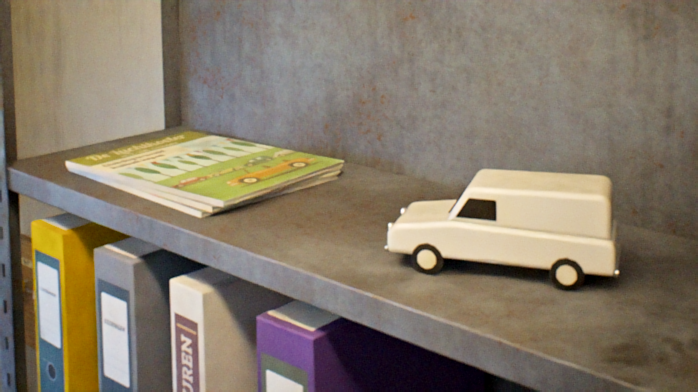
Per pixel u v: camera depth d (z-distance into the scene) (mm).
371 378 896
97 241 1165
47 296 1164
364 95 1177
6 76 1236
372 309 774
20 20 1814
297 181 1074
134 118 1564
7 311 1228
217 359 959
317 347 837
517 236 784
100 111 1636
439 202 873
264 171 1097
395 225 825
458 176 1083
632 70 924
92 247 1161
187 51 1426
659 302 746
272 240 911
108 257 1059
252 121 1332
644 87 917
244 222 967
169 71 1430
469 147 1069
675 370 634
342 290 797
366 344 888
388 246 827
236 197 997
